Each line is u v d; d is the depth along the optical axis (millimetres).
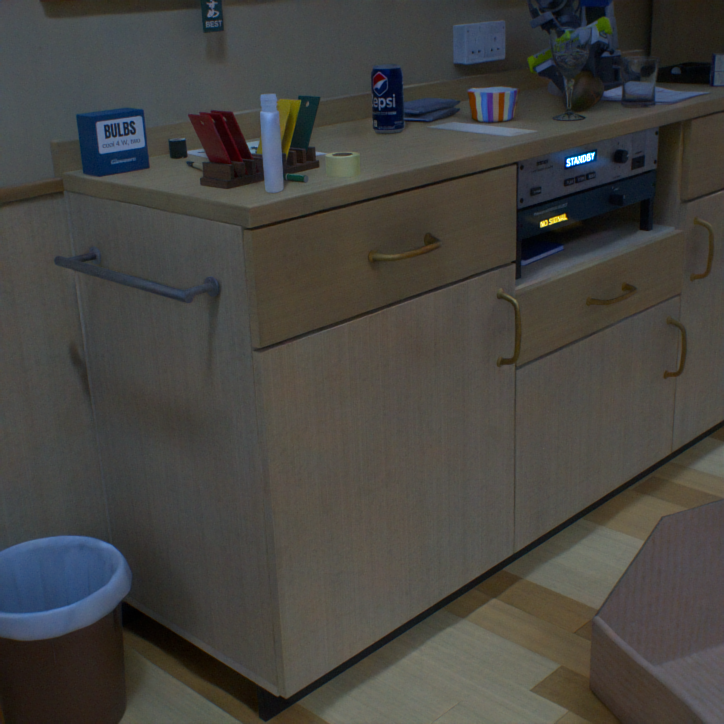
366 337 1705
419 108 2169
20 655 1698
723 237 2504
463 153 1815
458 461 1948
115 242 1736
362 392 1725
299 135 1736
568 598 2140
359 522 1786
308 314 1604
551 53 2266
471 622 2076
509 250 1925
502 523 2092
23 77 1741
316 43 2165
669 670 1901
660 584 1857
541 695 1863
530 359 2044
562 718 1805
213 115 1584
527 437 2092
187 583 1864
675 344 2445
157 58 1911
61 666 1713
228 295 1565
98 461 1978
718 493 2526
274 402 1592
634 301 2275
